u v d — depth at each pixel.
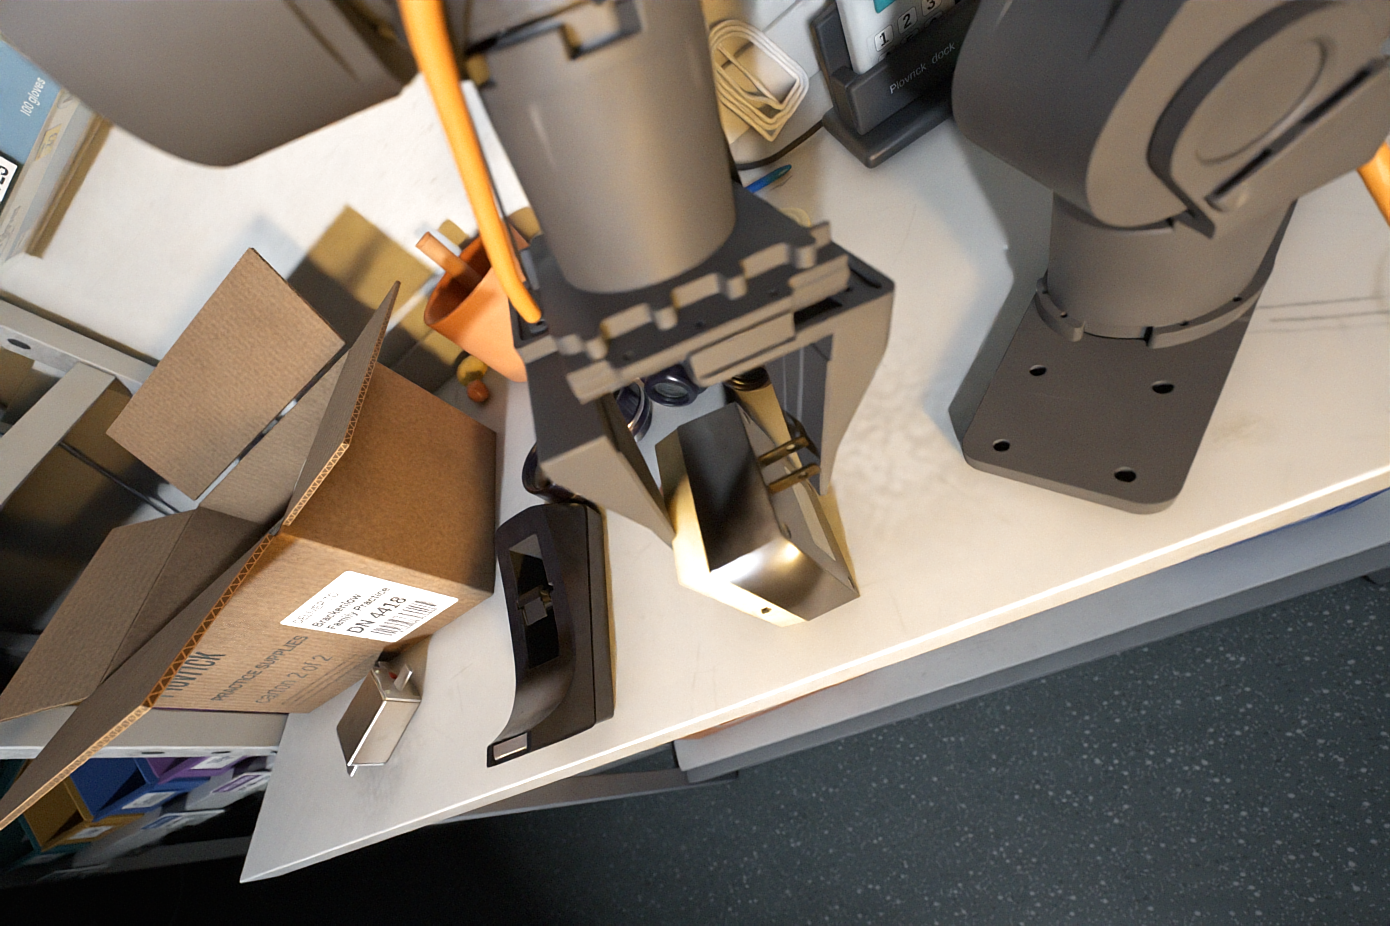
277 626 0.318
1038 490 0.188
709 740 0.852
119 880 1.908
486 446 0.453
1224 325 0.169
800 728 0.777
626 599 0.283
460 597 0.350
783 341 0.121
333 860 1.621
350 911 1.468
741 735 0.824
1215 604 0.588
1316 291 0.167
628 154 0.098
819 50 0.326
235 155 0.102
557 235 0.118
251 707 0.398
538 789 0.594
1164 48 0.096
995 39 0.133
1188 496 0.162
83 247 0.447
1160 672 0.733
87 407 0.471
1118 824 0.688
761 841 0.933
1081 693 0.773
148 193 0.426
